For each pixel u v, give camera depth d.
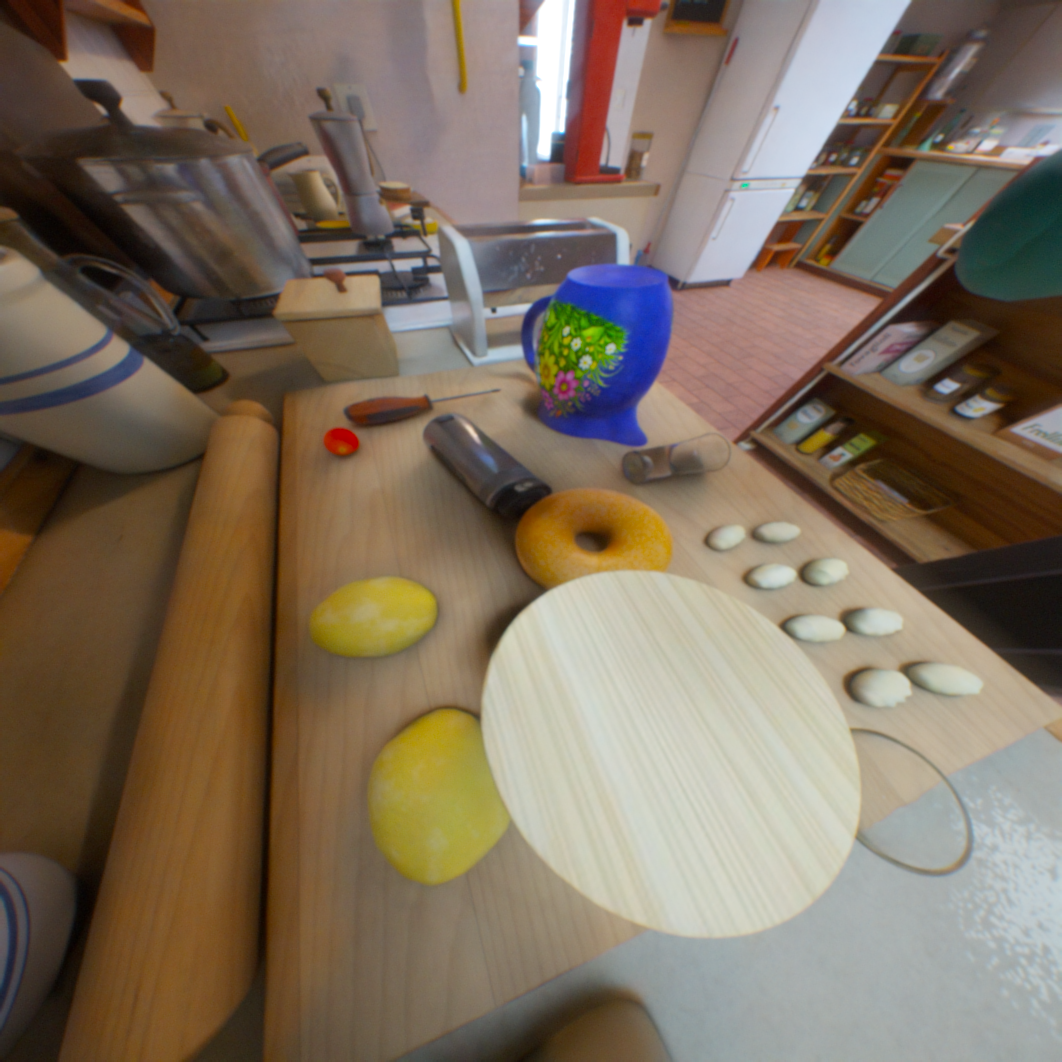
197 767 0.121
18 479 0.225
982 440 0.850
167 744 0.122
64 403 0.196
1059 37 1.952
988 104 2.232
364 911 0.112
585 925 0.111
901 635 0.172
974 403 0.865
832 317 2.485
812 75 1.726
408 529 0.210
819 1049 0.107
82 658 0.177
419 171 0.970
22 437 0.209
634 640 0.075
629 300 0.171
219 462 0.215
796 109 1.839
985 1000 0.113
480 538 0.206
